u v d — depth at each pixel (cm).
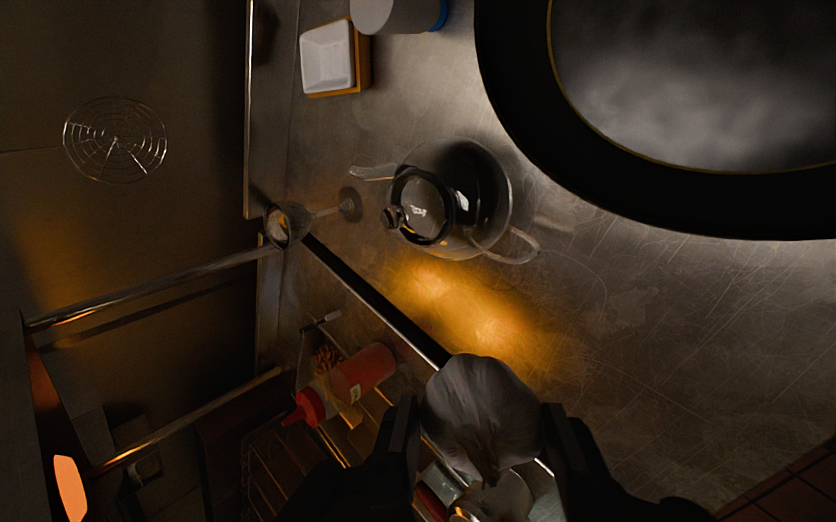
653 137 29.7
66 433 68.7
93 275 71.6
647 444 35.9
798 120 23.4
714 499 32.4
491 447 13.3
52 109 54.5
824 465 86.2
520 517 44.6
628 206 26.5
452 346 52.9
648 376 34.5
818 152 23.1
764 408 28.4
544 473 44.9
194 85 66.2
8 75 49.3
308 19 59.7
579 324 38.4
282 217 50.3
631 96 30.1
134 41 57.0
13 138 53.1
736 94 25.4
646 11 28.0
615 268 34.6
